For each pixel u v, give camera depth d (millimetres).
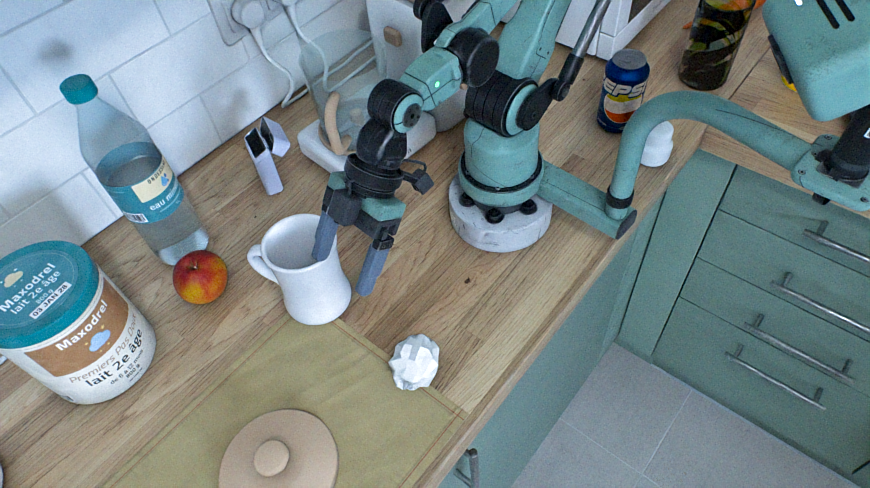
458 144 962
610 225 732
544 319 757
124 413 718
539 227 811
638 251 1224
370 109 558
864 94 363
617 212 722
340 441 679
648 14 1078
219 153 987
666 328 1413
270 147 884
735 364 1338
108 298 672
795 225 1000
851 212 921
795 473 1485
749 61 1038
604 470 1519
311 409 704
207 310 800
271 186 908
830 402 1224
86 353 660
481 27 615
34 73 726
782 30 387
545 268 804
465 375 718
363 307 786
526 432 1190
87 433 706
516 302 775
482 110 688
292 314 764
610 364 1692
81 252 665
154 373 748
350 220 582
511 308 770
